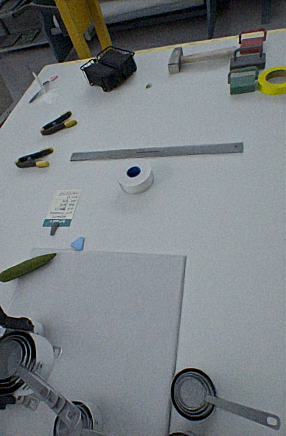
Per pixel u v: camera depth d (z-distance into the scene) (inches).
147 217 30.46
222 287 24.23
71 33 60.48
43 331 25.94
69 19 58.07
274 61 39.33
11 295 29.66
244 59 39.48
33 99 51.94
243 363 20.80
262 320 22.01
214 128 35.22
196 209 29.33
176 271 26.09
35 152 42.83
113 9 109.86
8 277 29.41
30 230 34.11
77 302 27.09
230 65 39.61
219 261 25.58
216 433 19.02
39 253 31.67
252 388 19.84
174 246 27.65
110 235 30.47
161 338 23.23
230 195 29.15
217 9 114.19
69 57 137.82
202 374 21.05
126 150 37.12
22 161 41.89
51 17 123.93
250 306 22.80
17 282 30.37
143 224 30.10
